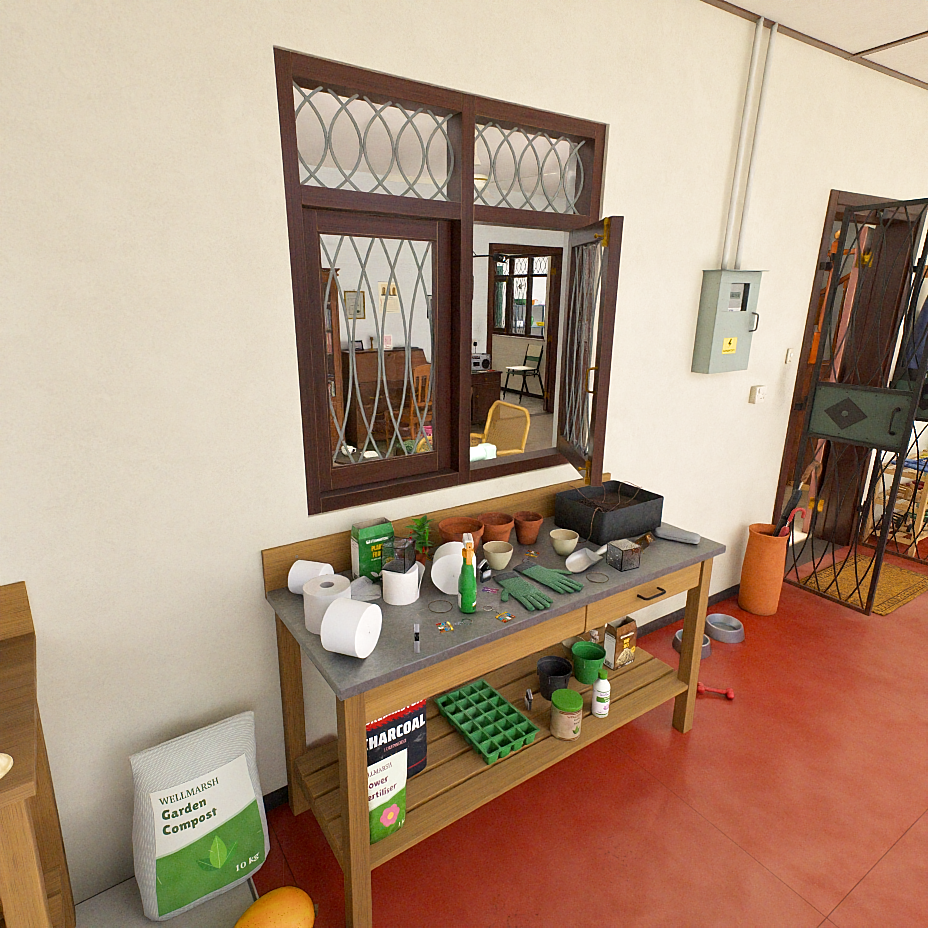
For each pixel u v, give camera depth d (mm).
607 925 1689
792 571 3802
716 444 3032
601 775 2187
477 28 1800
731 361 2776
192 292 1534
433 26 1725
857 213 3239
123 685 1671
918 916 1749
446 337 2066
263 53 1504
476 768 1919
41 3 1268
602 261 1903
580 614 1863
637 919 1706
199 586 1721
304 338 1736
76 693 1609
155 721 1745
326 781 1867
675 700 2402
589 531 2192
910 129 3322
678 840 1943
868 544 4085
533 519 2214
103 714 1660
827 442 4265
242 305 1607
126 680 1672
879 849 1942
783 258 2965
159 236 1467
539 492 2377
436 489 2132
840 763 2276
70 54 1308
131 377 1503
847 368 4003
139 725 1722
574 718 2013
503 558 1938
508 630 1645
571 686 2316
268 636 1880
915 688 2714
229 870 1740
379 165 5923
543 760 1955
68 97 1321
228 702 1858
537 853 1888
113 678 1652
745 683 2711
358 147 5199
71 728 1624
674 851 1906
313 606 1575
